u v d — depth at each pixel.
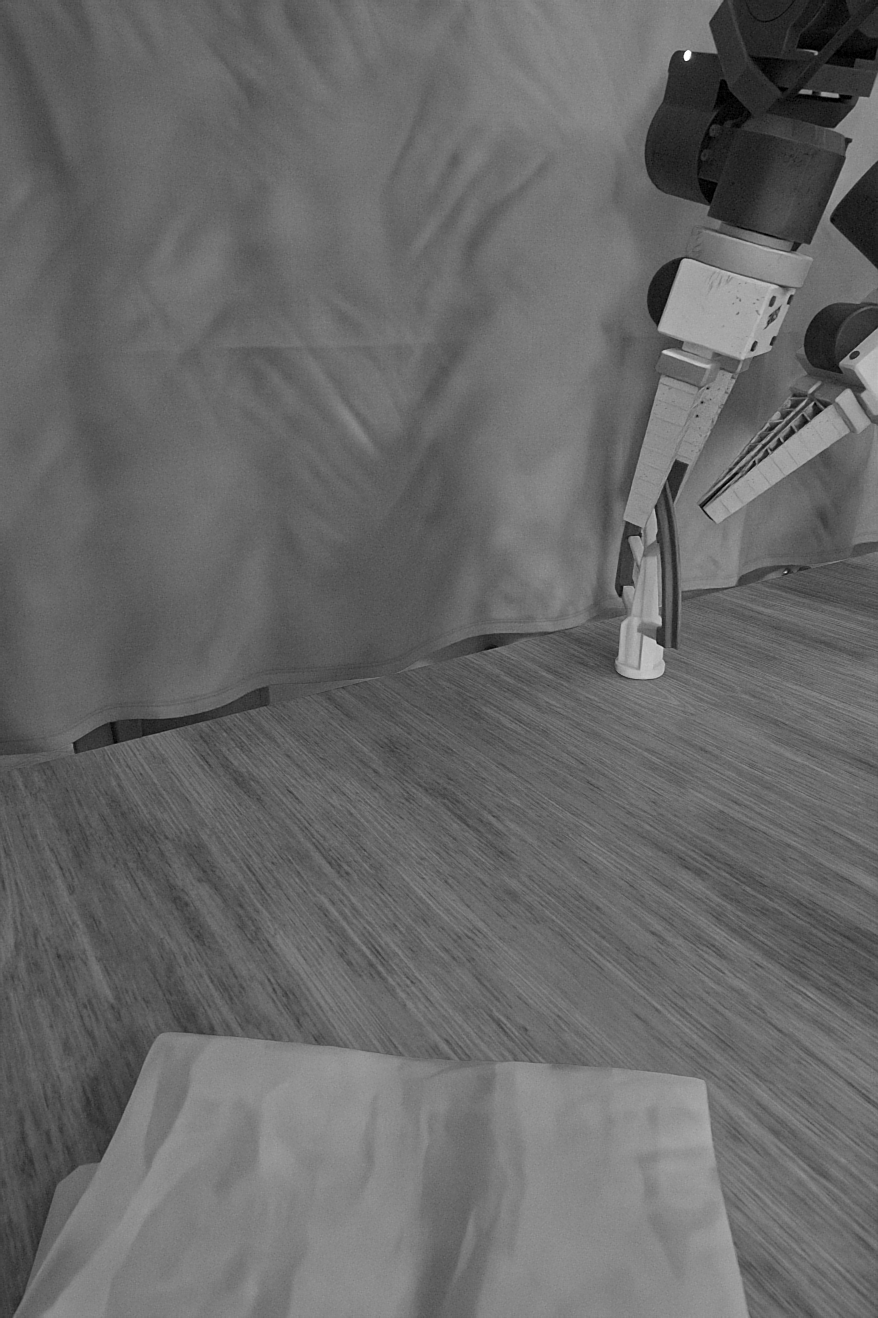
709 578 0.786
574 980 0.332
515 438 0.629
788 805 0.447
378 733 0.524
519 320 0.599
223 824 0.432
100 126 0.426
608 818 0.436
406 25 0.487
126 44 0.420
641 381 0.672
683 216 0.631
